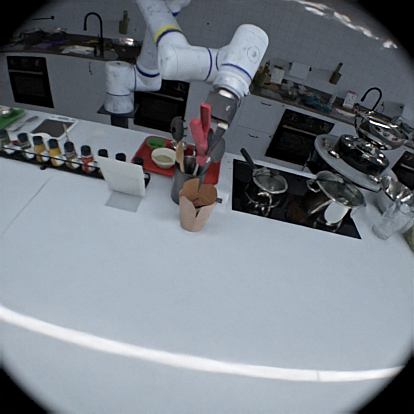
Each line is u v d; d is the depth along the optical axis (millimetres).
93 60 2207
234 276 716
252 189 972
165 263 699
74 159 851
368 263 870
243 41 561
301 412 477
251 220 906
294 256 821
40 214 722
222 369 526
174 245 751
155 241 747
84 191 833
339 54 2407
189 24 2406
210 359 537
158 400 455
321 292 735
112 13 2365
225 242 803
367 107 2783
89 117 2691
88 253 667
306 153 2789
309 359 575
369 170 1524
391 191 1216
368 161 1487
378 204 1161
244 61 566
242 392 496
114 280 628
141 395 455
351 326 664
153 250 722
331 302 714
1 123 1021
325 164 1619
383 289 791
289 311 667
